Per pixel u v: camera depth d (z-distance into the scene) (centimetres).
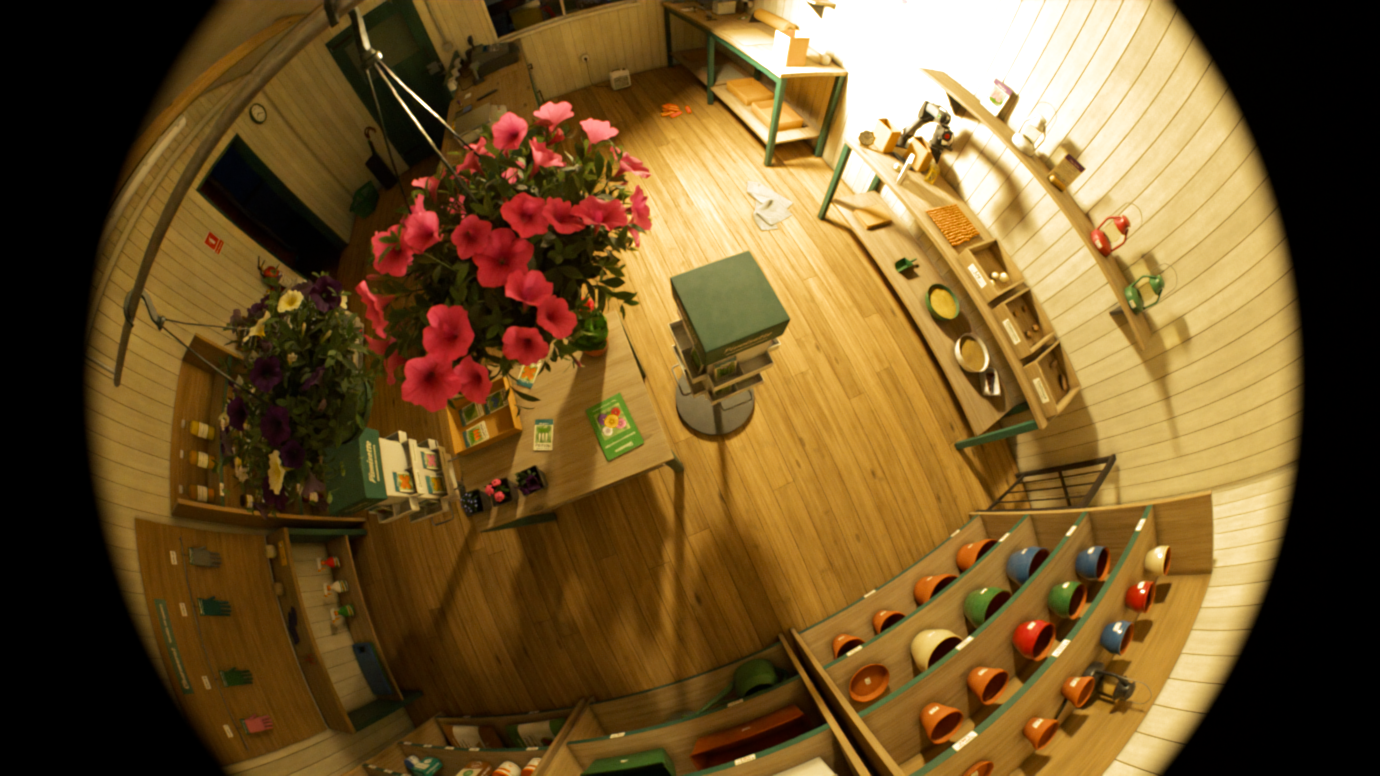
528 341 42.0
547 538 181.5
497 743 121.6
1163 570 35.7
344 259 260.1
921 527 177.2
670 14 265.6
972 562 139.1
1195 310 40.9
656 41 295.7
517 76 189.9
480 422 125.8
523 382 130.6
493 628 162.9
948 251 147.2
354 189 269.3
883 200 225.7
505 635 161.9
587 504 187.6
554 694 150.5
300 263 270.7
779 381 207.2
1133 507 61.3
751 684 127.1
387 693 117.2
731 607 168.9
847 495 185.7
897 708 72.9
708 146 274.4
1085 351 113.8
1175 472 58.4
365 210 269.9
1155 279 56.5
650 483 190.9
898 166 161.6
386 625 156.5
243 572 70.7
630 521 184.6
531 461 121.5
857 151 171.1
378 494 88.3
